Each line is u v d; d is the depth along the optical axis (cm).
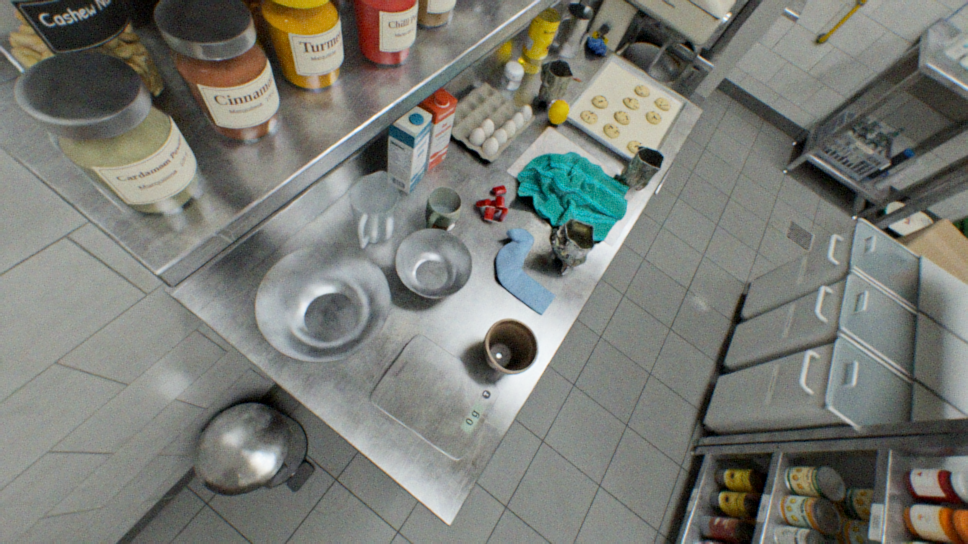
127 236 32.5
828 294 161.5
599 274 103.1
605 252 106.6
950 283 165.8
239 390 124.4
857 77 266.3
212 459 110.2
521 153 115.4
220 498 137.2
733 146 290.3
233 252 75.2
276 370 76.3
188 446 119.0
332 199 93.2
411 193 100.8
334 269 82.7
